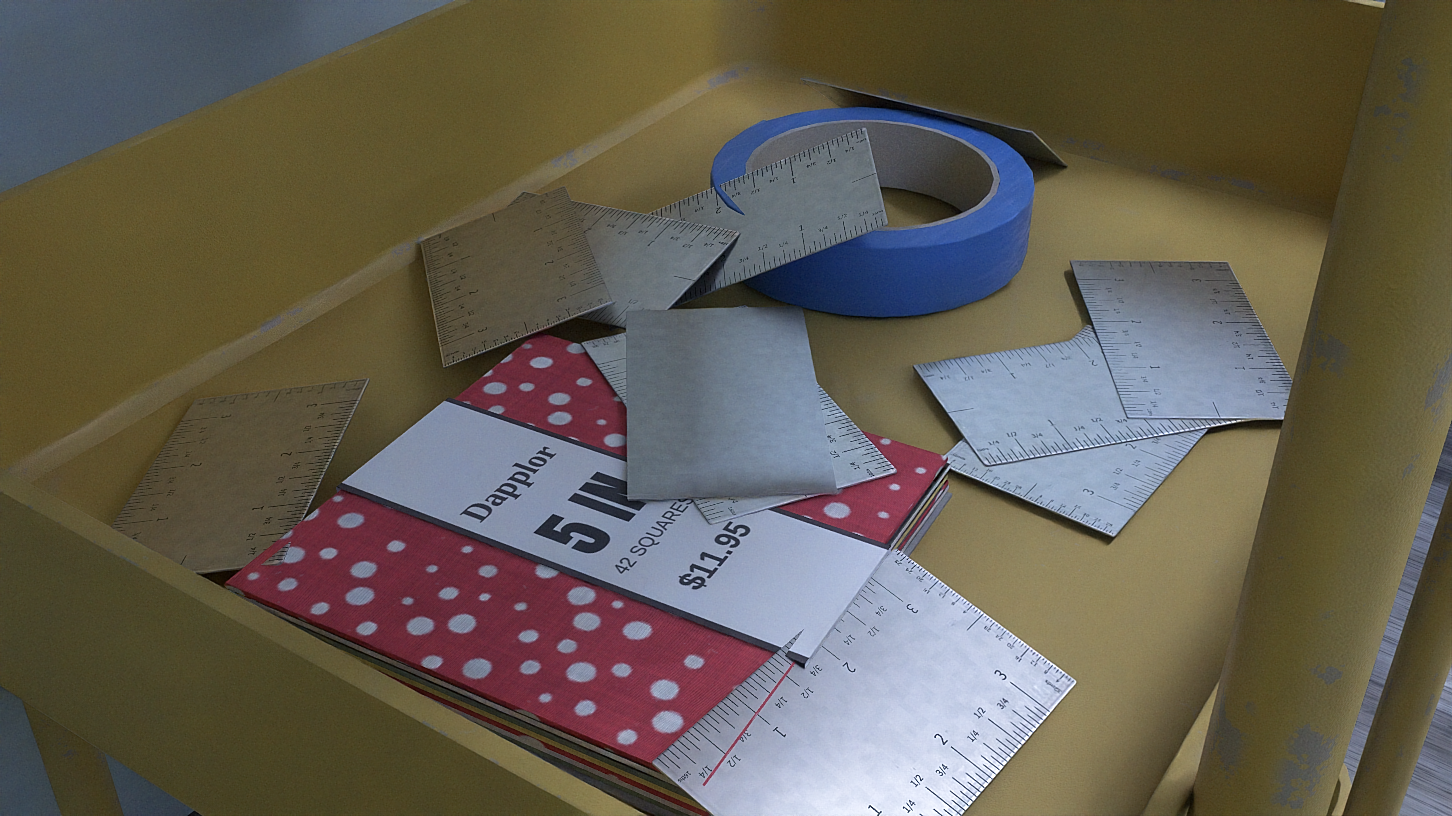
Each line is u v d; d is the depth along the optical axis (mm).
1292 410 187
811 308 479
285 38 592
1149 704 344
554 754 323
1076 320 479
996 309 484
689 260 469
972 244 471
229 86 579
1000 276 488
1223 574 380
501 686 327
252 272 459
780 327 443
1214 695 243
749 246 468
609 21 566
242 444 412
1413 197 161
